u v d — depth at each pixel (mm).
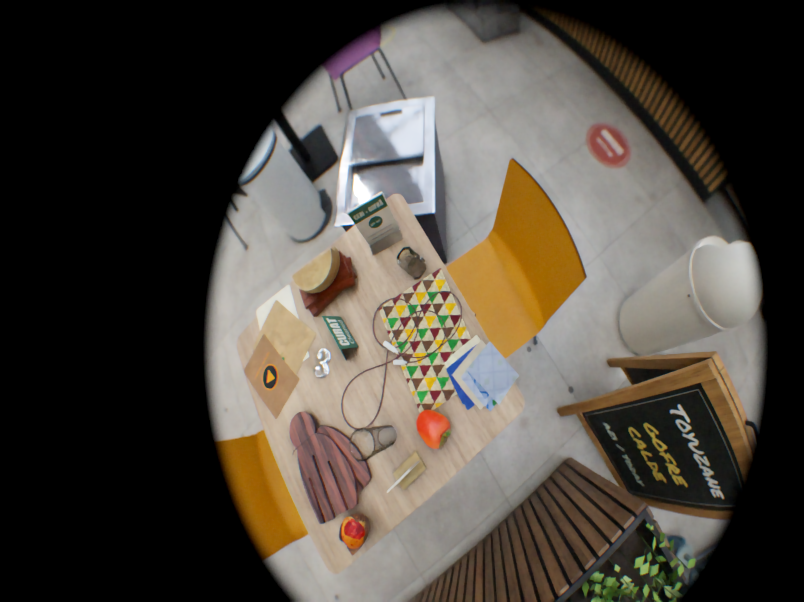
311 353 702
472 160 1646
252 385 684
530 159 1652
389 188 1127
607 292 1517
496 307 1031
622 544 706
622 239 1572
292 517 870
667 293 1049
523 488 1350
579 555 698
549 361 1452
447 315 718
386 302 726
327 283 663
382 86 1757
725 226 1613
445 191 1608
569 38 1784
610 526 700
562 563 722
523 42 1847
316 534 628
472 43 1838
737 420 541
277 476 897
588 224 1584
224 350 1442
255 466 839
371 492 649
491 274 1051
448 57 1806
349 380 692
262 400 678
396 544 1298
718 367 564
